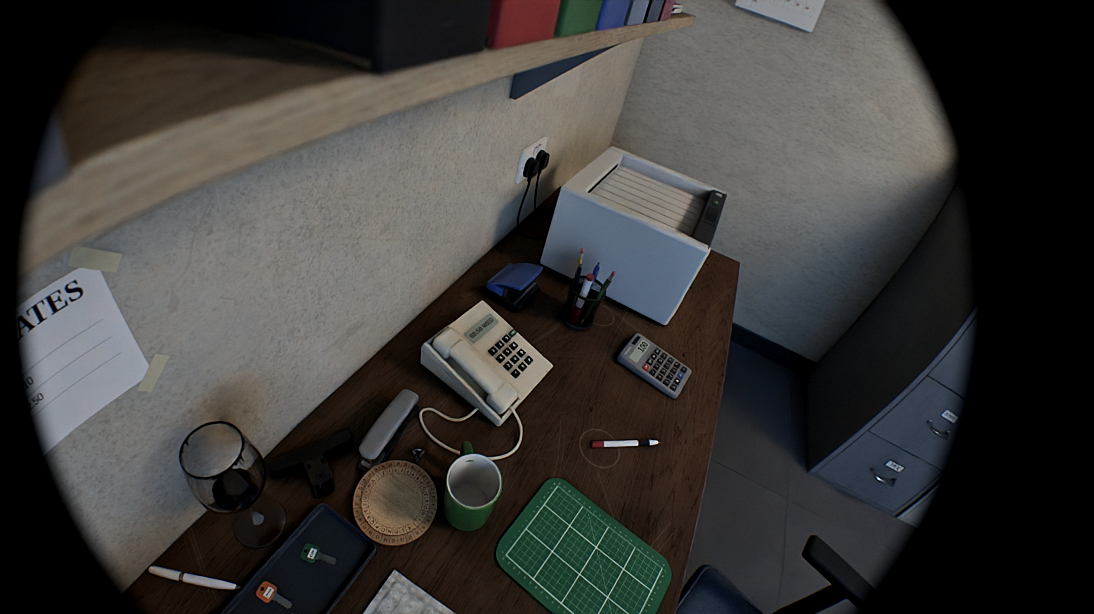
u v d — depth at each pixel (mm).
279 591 501
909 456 1329
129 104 107
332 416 709
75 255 290
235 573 507
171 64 136
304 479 622
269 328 538
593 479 701
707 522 1409
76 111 101
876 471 1435
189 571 493
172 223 362
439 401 767
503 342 858
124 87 116
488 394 750
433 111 649
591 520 645
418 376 800
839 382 1693
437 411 746
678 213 1042
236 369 513
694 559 1306
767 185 1715
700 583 845
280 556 533
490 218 1054
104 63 134
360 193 584
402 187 667
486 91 764
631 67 1692
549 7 241
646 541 633
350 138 521
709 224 953
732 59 1544
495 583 560
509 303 970
